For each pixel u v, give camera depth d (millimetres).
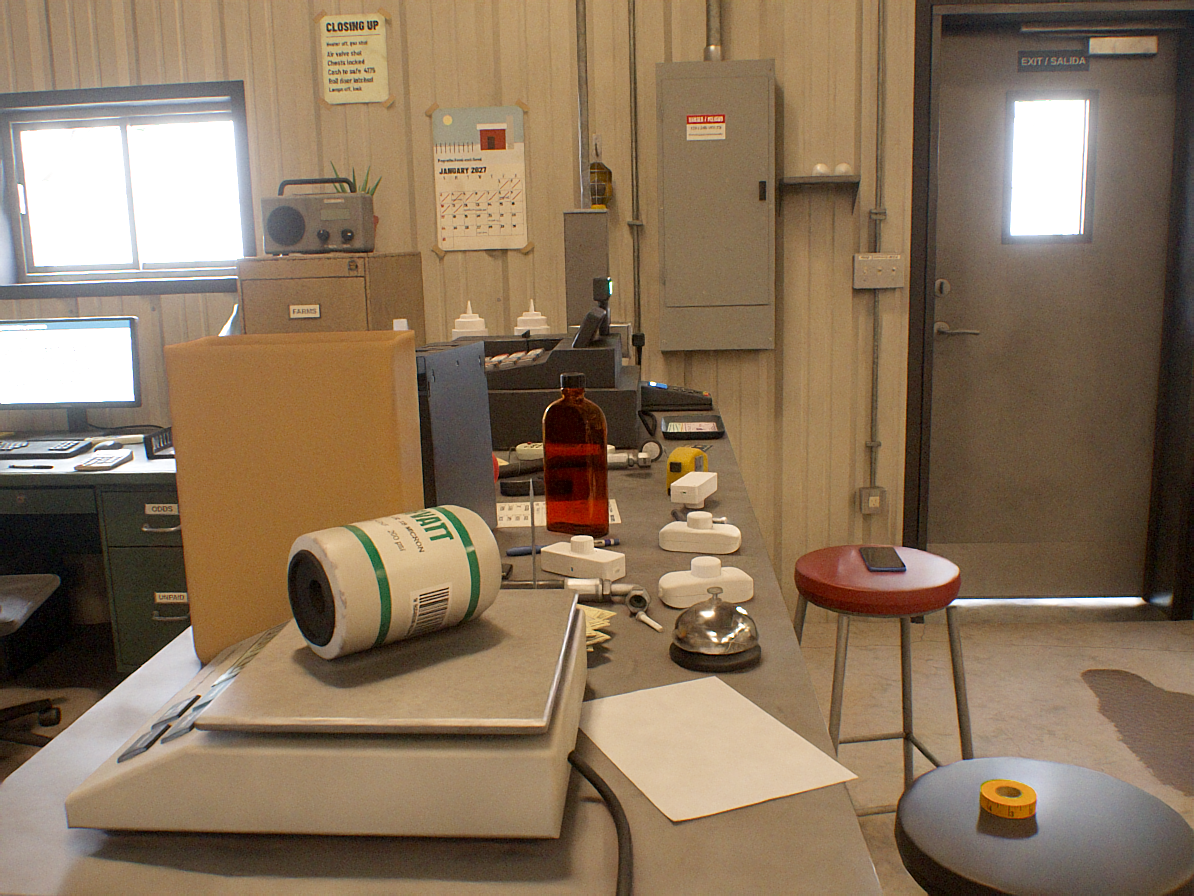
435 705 709
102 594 4007
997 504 3909
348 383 968
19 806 762
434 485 1287
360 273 3010
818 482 3733
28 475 3061
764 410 3713
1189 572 3709
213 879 669
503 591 940
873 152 3524
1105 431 3834
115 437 3478
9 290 3782
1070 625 3729
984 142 3673
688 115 3407
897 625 3785
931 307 3584
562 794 722
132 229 3847
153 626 3157
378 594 767
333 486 988
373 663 783
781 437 3715
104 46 3600
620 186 3588
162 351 3808
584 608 1089
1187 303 3584
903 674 2401
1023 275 3749
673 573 1175
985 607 3907
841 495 3737
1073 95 3620
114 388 3567
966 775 1326
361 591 759
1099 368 3793
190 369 968
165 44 3587
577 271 2543
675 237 3483
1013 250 3735
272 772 694
